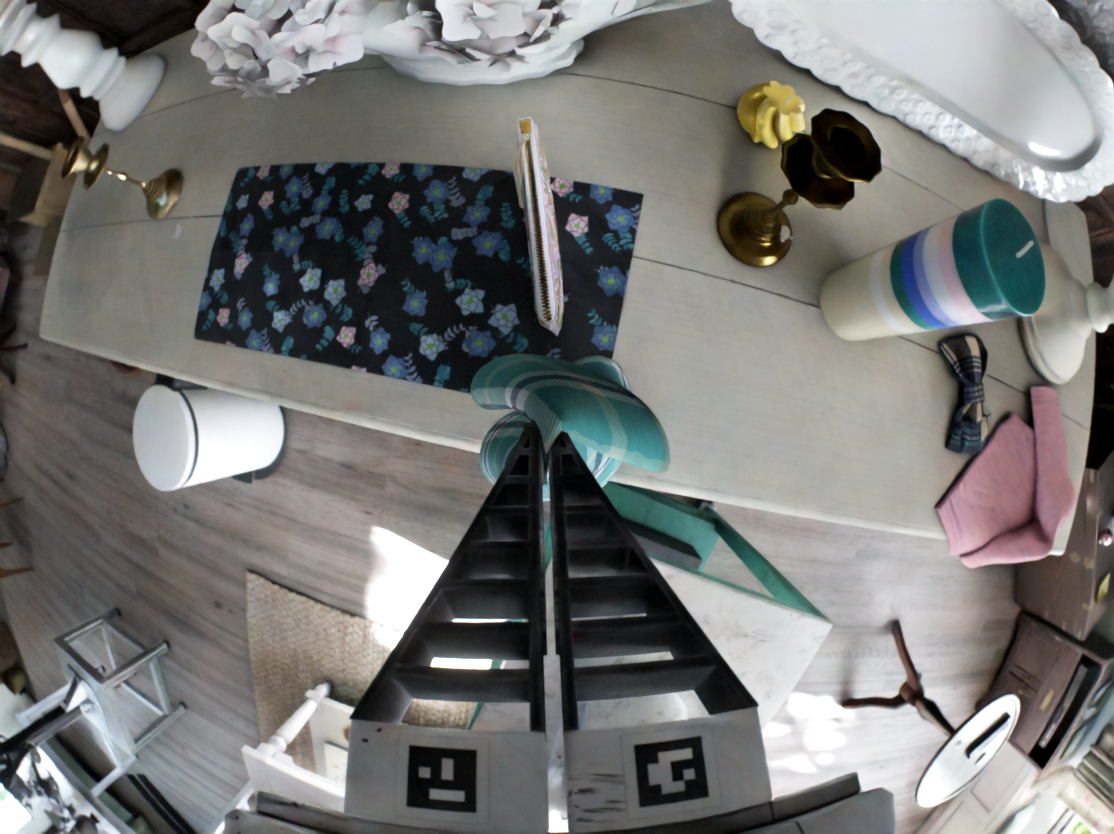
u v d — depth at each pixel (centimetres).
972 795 109.2
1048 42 11.4
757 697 52.5
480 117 35.2
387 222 36.1
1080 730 59.0
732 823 6.7
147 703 129.2
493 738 7.8
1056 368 31.1
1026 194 32.0
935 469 35.5
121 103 32.4
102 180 37.4
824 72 31.2
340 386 37.5
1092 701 58.3
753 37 33.1
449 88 35.1
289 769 85.8
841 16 25.0
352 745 7.4
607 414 17.2
